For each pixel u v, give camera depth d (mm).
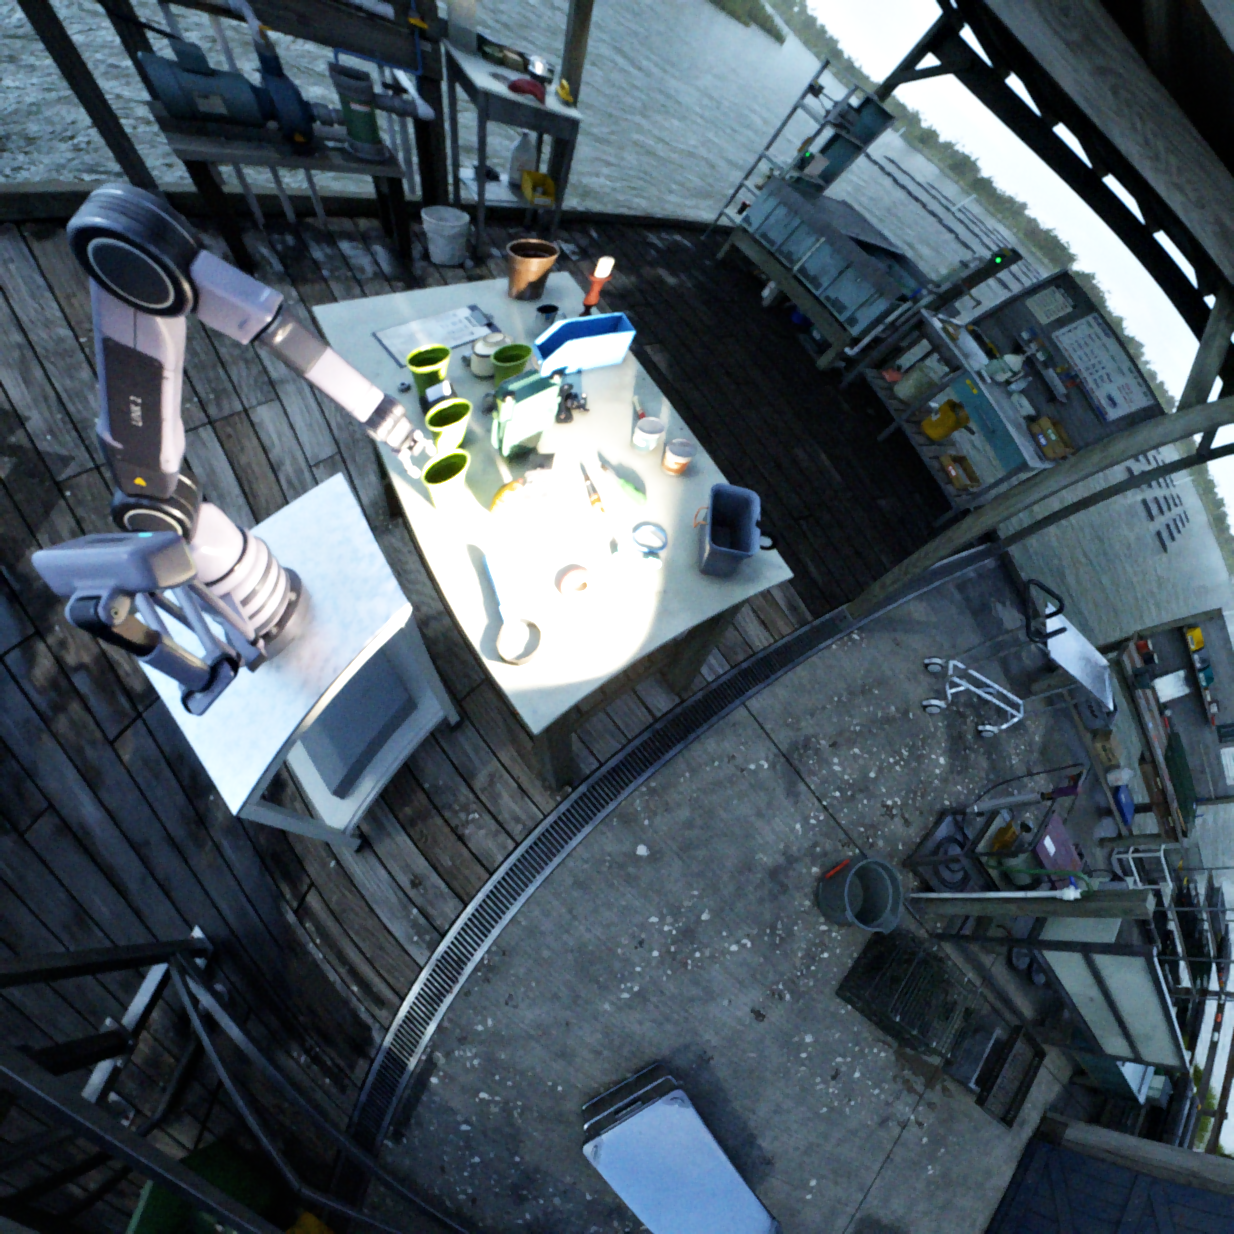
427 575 542
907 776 2435
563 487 474
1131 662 2944
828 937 2047
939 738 2630
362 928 553
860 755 2188
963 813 2527
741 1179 1314
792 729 1887
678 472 671
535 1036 1064
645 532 666
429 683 531
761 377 1394
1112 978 2027
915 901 2399
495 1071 926
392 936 659
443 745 787
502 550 420
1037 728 3506
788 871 1891
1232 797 3843
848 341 1445
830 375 1742
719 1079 1600
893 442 2237
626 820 1353
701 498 748
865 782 2215
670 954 1484
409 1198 447
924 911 2399
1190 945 5016
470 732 865
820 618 1962
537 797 1091
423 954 757
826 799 2040
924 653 2528
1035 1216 2853
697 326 924
